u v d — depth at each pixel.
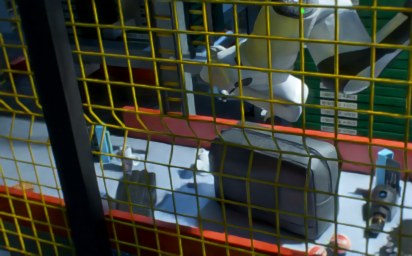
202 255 1.216
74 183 1.128
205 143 1.676
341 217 1.353
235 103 4.101
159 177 1.571
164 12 1.728
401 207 0.902
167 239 1.239
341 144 1.493
